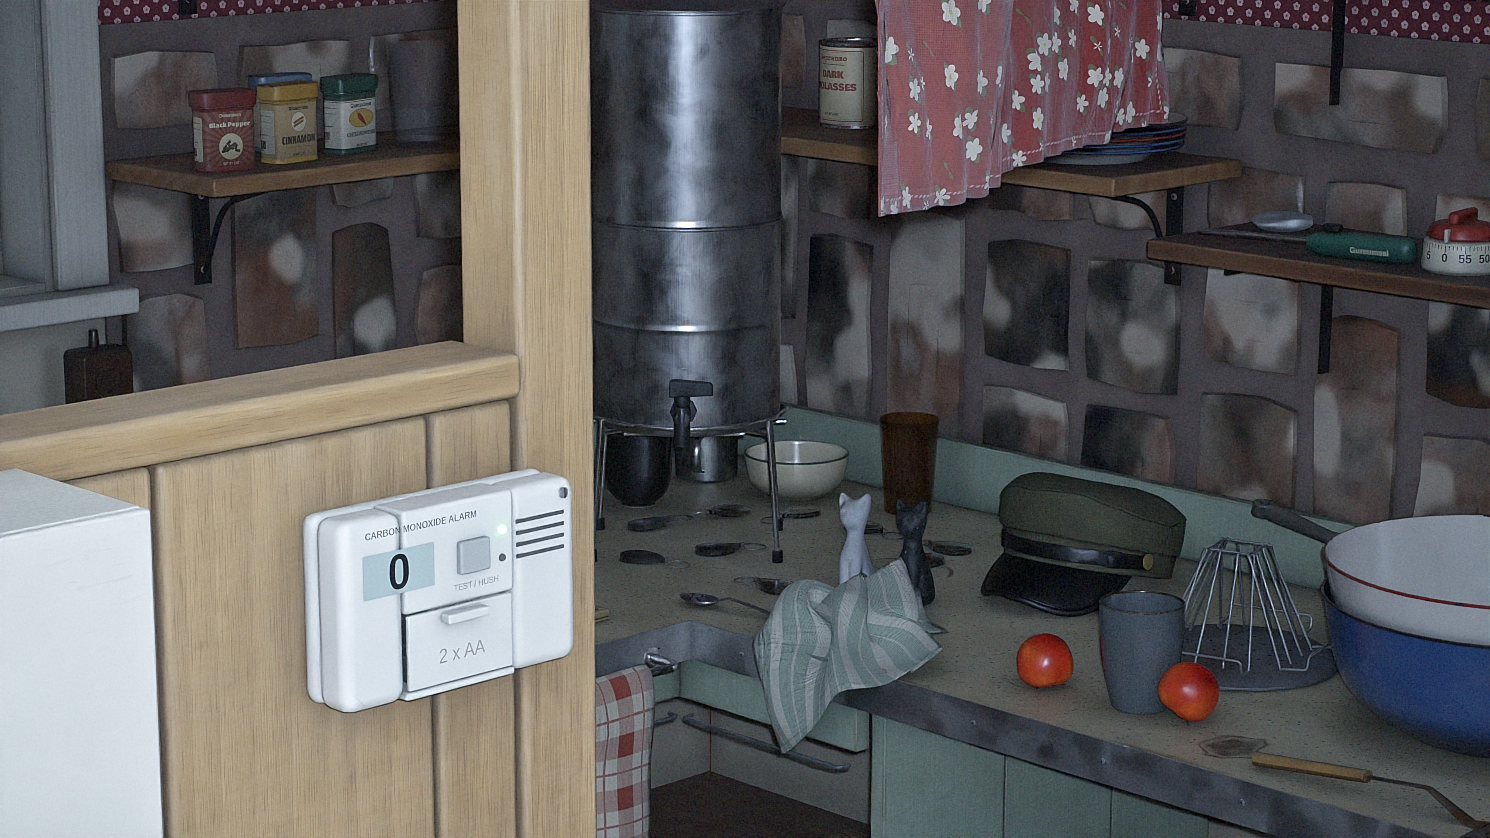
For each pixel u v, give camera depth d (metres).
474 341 1.339
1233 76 3.386
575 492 1.353
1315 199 3.341
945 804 3.205
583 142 1.325
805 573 3.453
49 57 3.294
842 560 3.351
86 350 3.376
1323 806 2.704
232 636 1.236
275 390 1.238
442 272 3.720
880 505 3.763
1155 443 3.537
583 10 1.314
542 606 1.309
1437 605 2.739
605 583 3.411
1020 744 2.952
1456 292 2.966
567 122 1.317
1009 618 3.277
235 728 1.245
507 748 1.350
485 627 1.289
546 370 1.331
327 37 3.557
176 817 1.232
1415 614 2.757
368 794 1.299
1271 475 3.429
